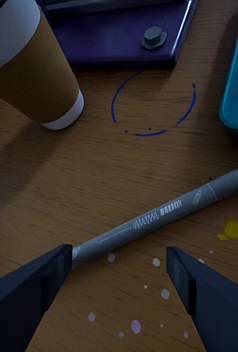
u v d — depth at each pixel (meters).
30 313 0.057
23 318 0.052
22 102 0.151
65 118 0.180
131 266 0.132
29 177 0.186
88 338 0.125
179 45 0.170
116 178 0.157
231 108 0.138
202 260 0.120
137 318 0.121
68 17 0.231
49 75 0.144
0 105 0.238
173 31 0.172
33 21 0.123
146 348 0.114
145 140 0.161
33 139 0.201
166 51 0.167
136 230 0.127
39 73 0.138
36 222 0.166
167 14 0.182
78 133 0.185
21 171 0.191
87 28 0.212
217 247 0.120
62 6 0.224
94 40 0.202
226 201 0.127
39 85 0.143
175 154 0.149
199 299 0.060
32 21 0.123
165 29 0.176
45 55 0.135
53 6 0.230
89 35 0.207
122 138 0.168
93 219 0.151
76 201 0.161
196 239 0.125
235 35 0.168
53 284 0.069
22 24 0.117
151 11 0.190
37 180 0.181
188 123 0.154
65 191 0.168
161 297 0.121
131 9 0.200
